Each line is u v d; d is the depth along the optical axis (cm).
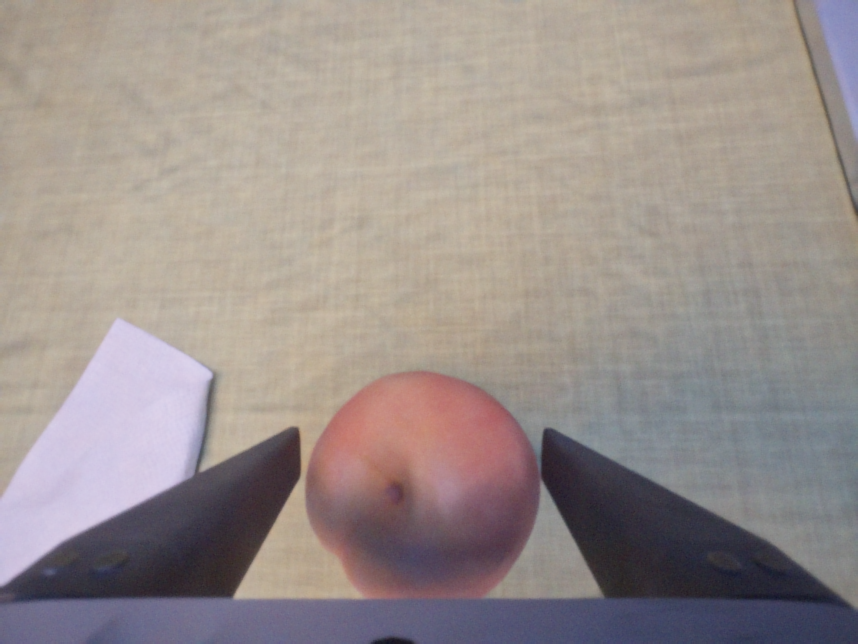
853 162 19.5
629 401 18.3
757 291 19.0
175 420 18.2
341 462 12.2
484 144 22.3
